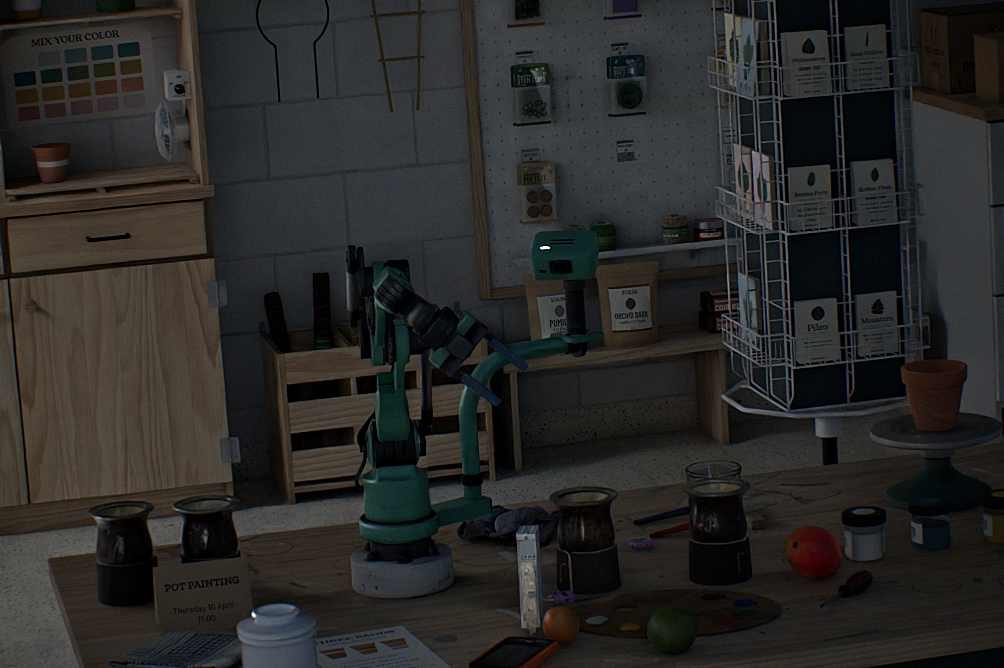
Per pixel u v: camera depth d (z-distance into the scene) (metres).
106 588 4.180
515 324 8.126
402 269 3.834
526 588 3.914
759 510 4.476
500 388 8.025
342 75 7.916
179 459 7.618
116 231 7.494
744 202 5.955
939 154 8.114
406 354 4.012
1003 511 4.218
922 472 4.453
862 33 5.878
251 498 7.818
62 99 7.753
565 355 7.914
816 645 3.801
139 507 4.224
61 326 7.498
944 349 8.222
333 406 7.712
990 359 7.893
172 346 7.571
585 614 3.991
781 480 4.645
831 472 4.673
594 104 8.059
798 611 3.953
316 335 7.932
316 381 7.942
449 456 7.803
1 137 7.732
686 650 3.818
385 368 7.729
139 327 7.545
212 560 4.051
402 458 4.140
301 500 7.765
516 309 8.121
